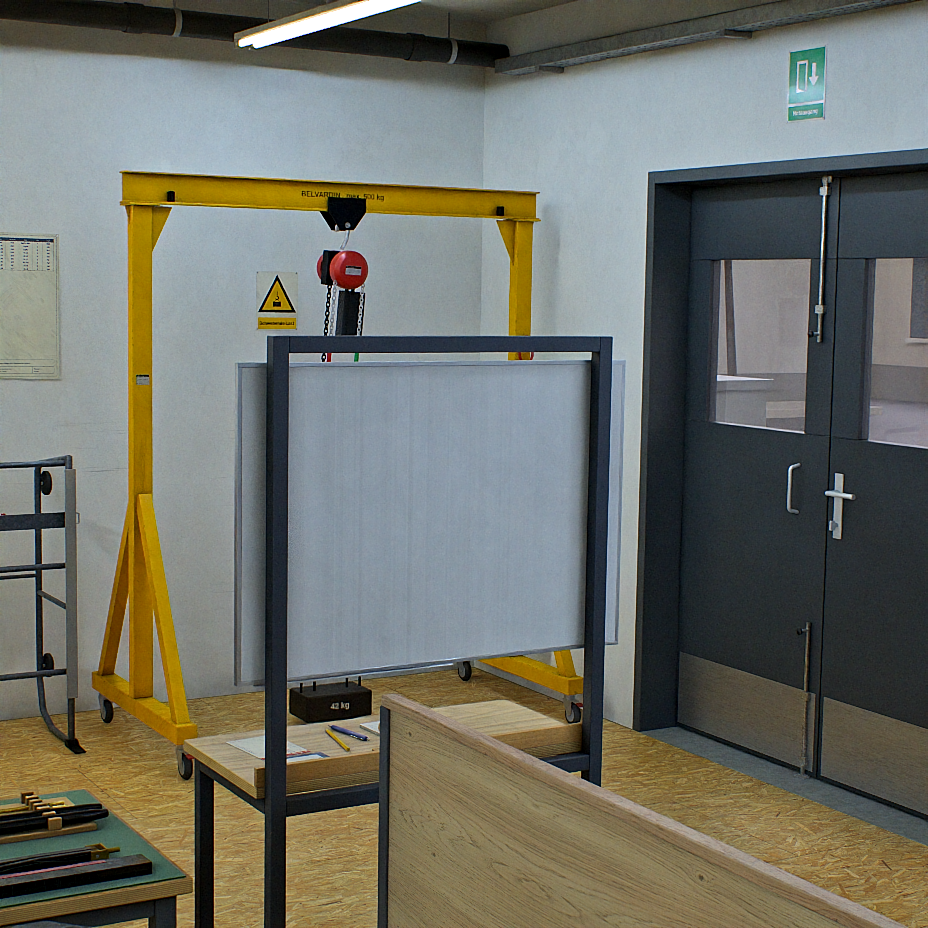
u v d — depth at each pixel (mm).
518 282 7243
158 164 7085
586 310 7192
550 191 7398
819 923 2009
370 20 7515
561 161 7314
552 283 7412
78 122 6896
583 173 7173
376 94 7566
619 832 2362
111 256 7021
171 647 6278
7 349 6837
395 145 7639
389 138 7620
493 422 3149
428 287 7797
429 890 2853
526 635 3233
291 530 2960
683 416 6922
